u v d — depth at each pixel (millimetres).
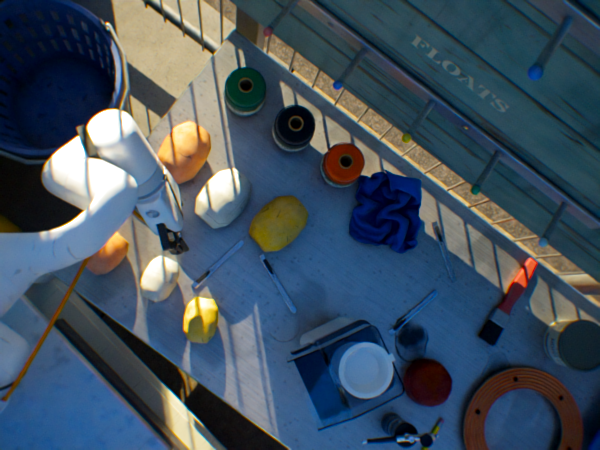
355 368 1143
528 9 812
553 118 989
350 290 1459
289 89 1484
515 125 1080
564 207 1182
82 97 2295
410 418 1448
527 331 1494
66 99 2289
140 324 1404
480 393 1448
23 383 1474
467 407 1445
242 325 1427
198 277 1426
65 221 2262
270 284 1441
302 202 1464
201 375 1409
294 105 1383
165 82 2341
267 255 1446
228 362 1417
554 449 1477
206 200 1361
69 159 990
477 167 1324
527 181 1235
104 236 967
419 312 1471
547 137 1047
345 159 1408
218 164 1452
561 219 1284
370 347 1117
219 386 1411
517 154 1167
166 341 1407
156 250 1421
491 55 952
